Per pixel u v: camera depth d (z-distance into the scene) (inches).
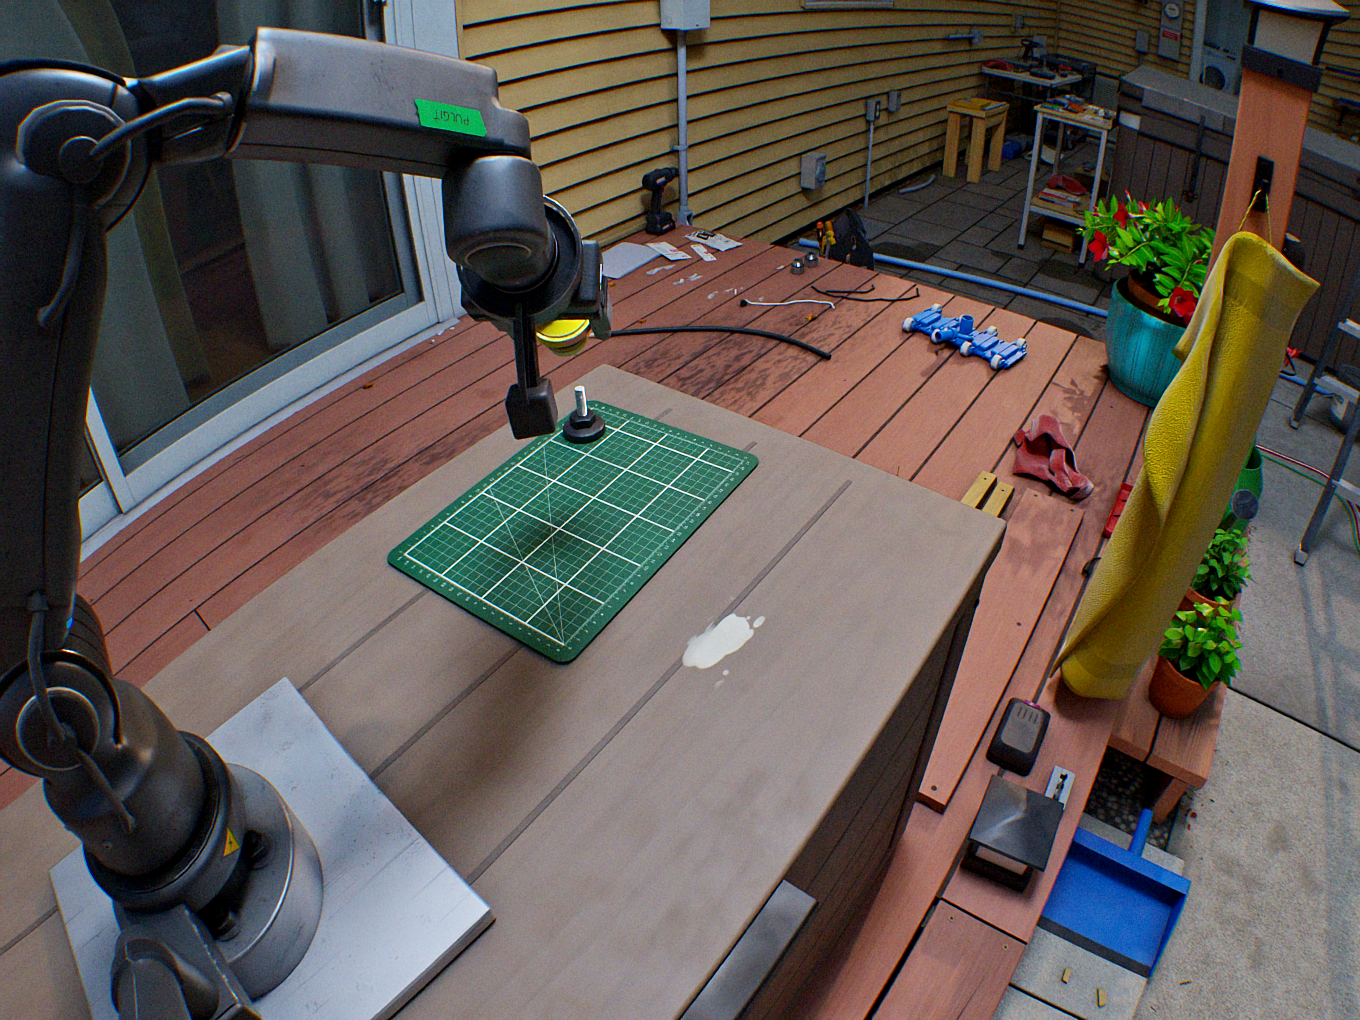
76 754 9.49
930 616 23.46
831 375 79.27
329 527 61.16
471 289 15.46
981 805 38.35
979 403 75.32
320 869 16.08
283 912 13.76
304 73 9.34
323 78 9.61
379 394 77.93
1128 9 240.15
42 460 7.96
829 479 28.81
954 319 87.62
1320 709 63.47
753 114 126.81
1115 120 128.68
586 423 30.42
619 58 96.83
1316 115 212.26
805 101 138.51
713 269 101.67
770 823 18.26
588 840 17.88
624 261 103.61
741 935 16.19
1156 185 127.28
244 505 63.66
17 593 8.18
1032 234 165.56
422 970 14.60
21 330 7.02
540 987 15.03
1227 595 59.84
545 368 80.98
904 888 38.33
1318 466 96.55
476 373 80.59
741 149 127.60
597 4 89.12
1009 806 37.35
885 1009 33.33
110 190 7.31
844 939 36.30
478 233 12.05
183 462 67.03
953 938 35.97
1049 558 56.36
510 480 28.70
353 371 81.62
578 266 15.43
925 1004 33.37
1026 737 43.32
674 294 95.30
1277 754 60.22
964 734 44.63
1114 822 57.25
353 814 17.48
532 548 25.77
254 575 56.60
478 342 86.33
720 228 132.56
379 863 16.52
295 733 19.24
